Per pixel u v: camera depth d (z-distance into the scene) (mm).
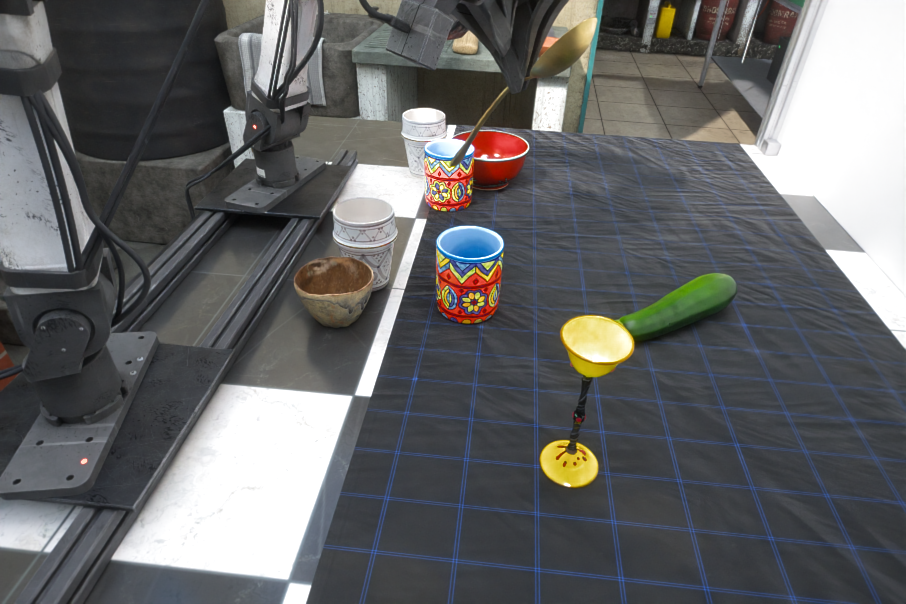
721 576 466
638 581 460
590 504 516
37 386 486
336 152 1161
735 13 5209
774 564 476
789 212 1008
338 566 462
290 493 516
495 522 498
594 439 577
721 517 510
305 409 598
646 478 541
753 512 515
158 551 468
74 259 422
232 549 471
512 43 584
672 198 1038
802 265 864
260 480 526
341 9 2314
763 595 454
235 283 777
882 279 842
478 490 524
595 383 643
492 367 658
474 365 660
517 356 675
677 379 653
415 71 2367
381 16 437
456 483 529
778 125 1217
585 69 2331
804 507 521
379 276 757
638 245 896
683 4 5446
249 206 861
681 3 5541
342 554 470
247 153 2126
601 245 892
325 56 1886
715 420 604
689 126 3632
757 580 464
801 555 483
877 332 736
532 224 940
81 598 428
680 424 597
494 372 652
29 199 403
